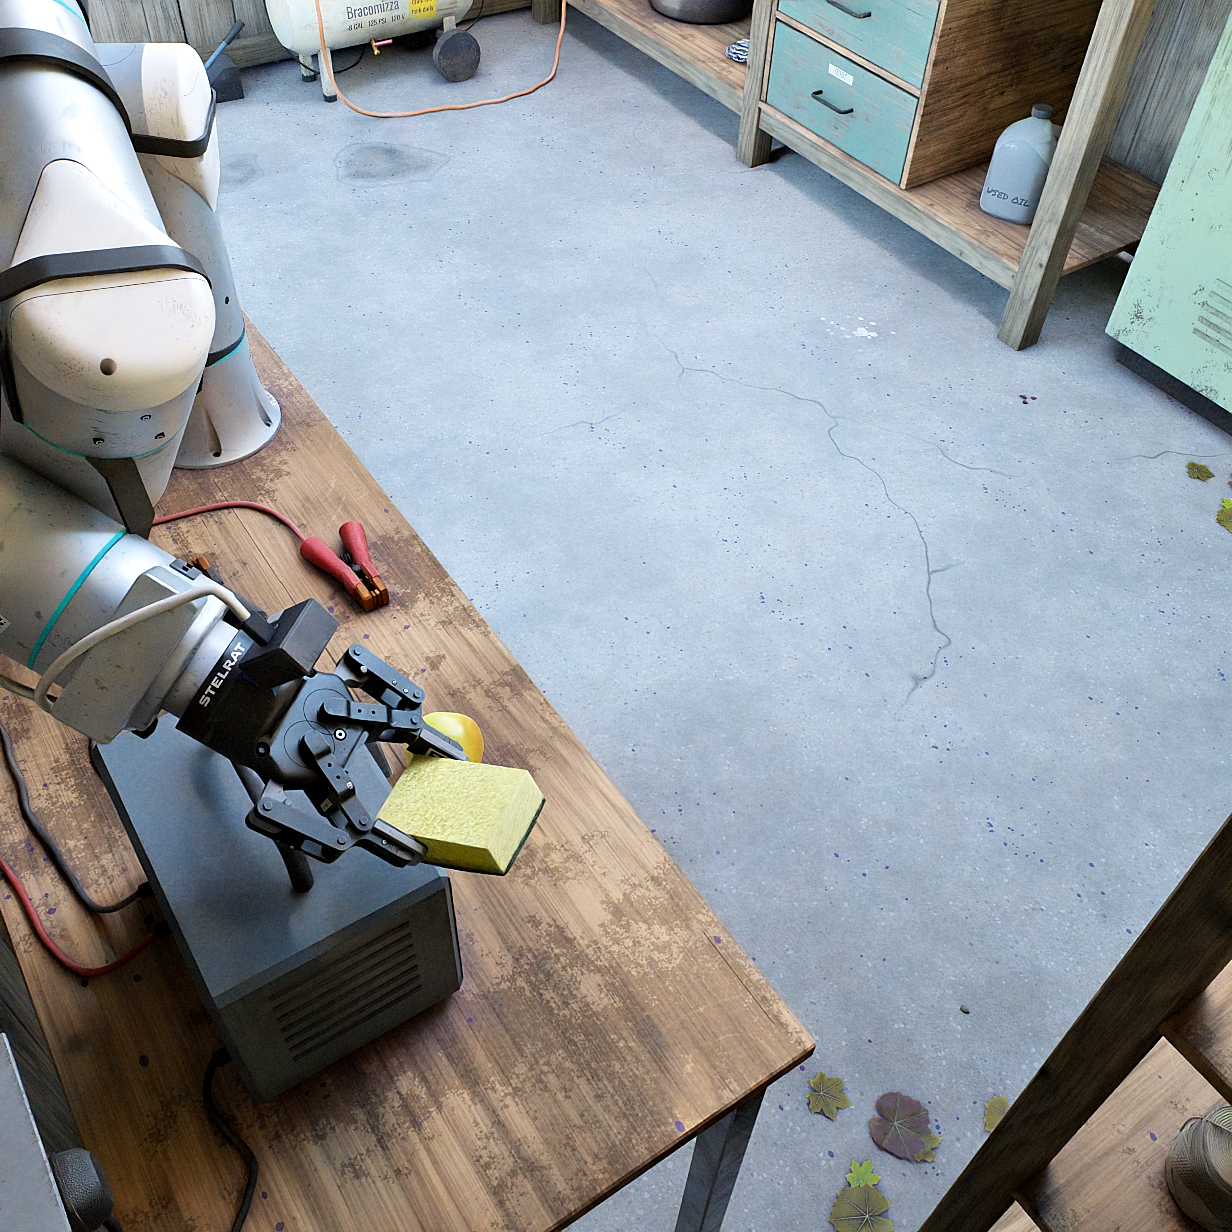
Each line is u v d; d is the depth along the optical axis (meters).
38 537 0.656
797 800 1.966
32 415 0.634
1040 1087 0.971
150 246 0.609
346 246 3.064
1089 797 1.992
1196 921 0.745
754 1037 0.913
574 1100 0.876
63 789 1.041
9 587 0.649
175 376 0.607
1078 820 1.960
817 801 1.967
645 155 3.455
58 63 0.631
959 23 2.703
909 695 2.126
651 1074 0.891
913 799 1.976
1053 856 1.912
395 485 2.453
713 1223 1.249
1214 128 2.369
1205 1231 1.056
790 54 3.117
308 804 0.835
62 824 1.017
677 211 3.245
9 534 0.649
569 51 3.920
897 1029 1.708
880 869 1.884
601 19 3.770
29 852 0.998
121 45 1.076
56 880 0.981
